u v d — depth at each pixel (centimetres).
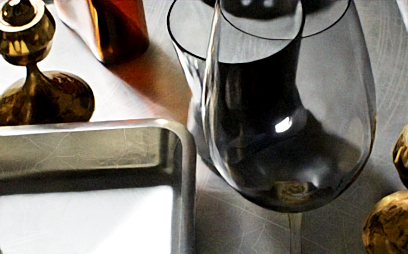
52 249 66.0
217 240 65.4
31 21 67.6
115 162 69.5
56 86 73.3
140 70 76.4
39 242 66.5
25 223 67.7
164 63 76.7
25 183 70.0
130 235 66.2
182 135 66.9
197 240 65.6
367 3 79.2
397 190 66.8
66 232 66.9
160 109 73.6
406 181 58.4
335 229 65.2
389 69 74.2
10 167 69.9
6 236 67.1
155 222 66.8
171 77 75.6
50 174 70.0
